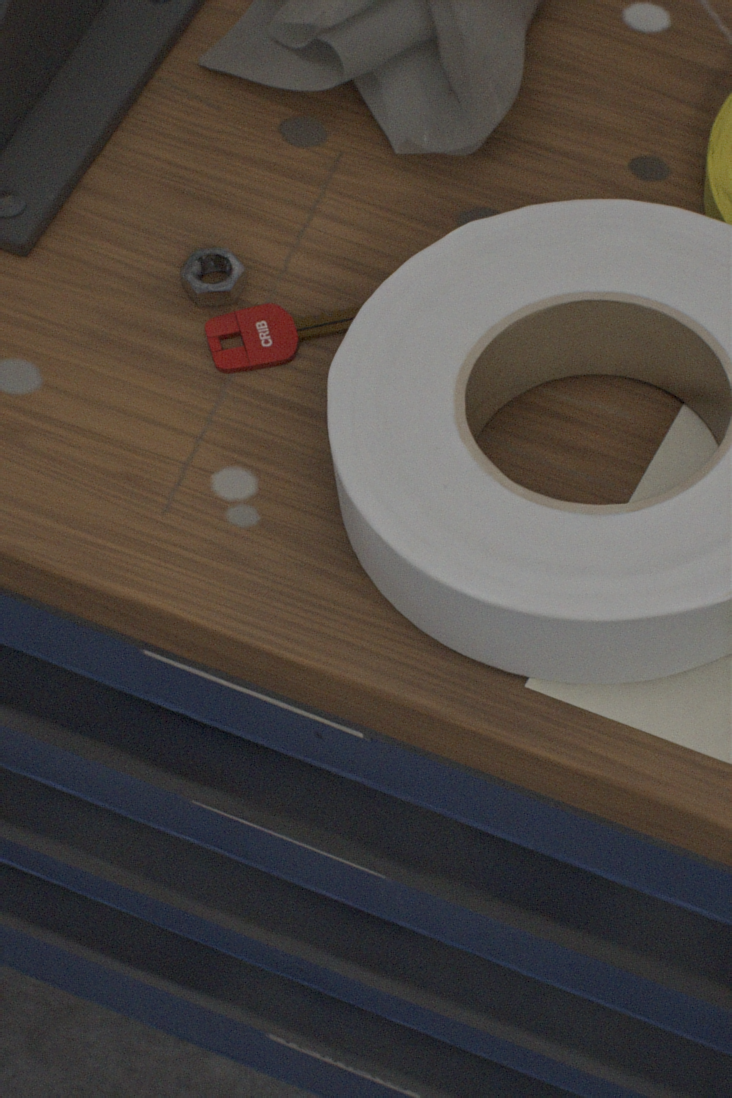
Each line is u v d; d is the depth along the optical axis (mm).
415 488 907
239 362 988
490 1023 1302
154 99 1042
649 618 886
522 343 950
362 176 1024
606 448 971
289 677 957
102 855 1341
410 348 930
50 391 990
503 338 938
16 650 1193
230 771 1165
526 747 926
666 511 899
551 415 978
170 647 981
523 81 1039
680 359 952
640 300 935
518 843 1146
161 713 1177
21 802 1355
